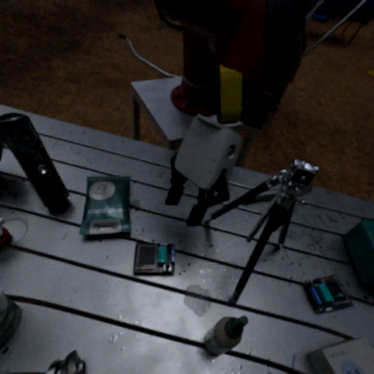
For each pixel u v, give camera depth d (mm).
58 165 592
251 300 461
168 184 610
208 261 497
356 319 473
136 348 383
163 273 466
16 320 375
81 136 669
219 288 466
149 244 486
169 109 876
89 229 480
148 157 660
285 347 419
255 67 331
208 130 373
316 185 1818
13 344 370
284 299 472
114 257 470
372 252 503
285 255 535
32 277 424
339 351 390
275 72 1932
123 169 618
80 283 431
